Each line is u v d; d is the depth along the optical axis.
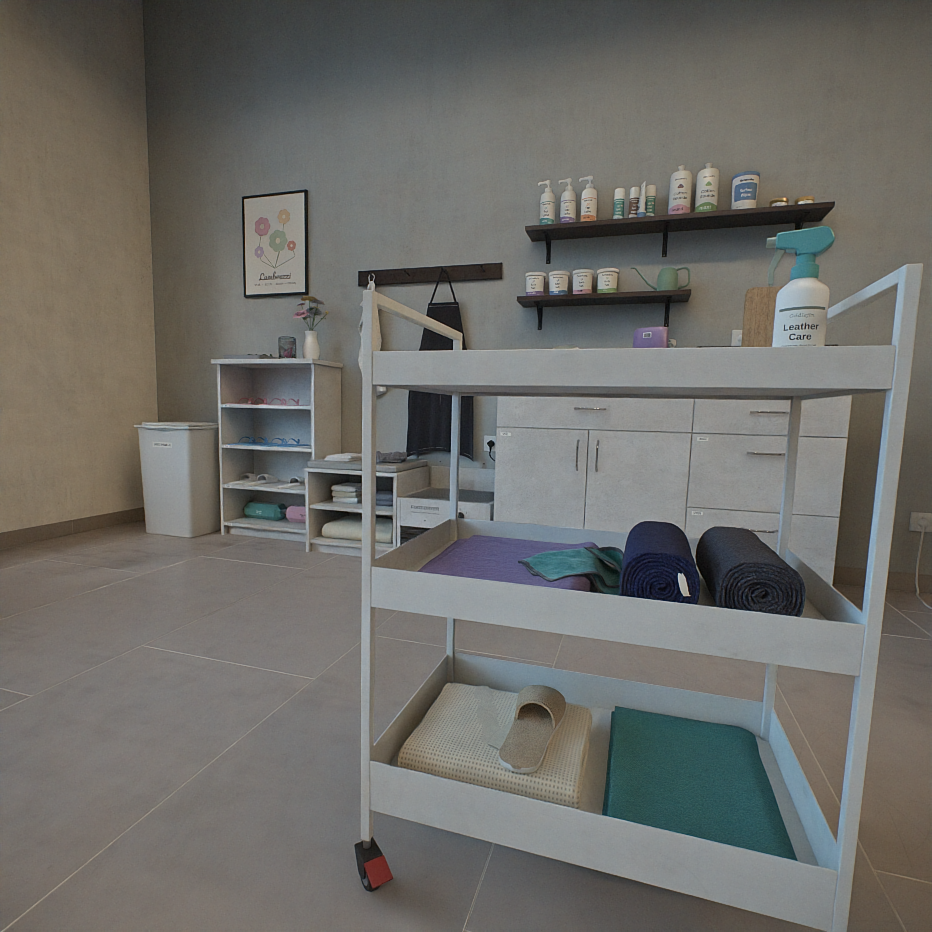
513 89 2.780
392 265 3.070
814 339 0.702
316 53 3.082
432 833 0.982
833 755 1.241
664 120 2.587
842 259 2.428
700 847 0.710
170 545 2.965
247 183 3.298
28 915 0.806
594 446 2.365
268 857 0.921
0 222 2.722
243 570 2.542
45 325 2.955
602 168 2.690
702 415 2.224
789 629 0.652
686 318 2.642
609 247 2.716
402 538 2.751
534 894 0.862
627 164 2.654
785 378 0.628
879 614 0.622
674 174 2.498
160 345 3.615
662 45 2.558
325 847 0.945
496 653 1.727
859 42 2.333
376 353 0.779
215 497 3.295
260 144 3.245
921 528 2.417
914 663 1.730
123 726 1.286
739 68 2.474
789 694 1.514
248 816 1.012
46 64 2.884
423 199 2.978
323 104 3.099
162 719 1.318
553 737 0.966
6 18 2.696
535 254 2.827
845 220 2.410
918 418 2.401
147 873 0.883
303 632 1.853
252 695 1.438
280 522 3.258
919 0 2.259
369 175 3.058
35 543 2.937
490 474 2.986
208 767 1.147
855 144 2.373
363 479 0.804
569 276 2.738
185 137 3.398
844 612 0.722
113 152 3.271
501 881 0.885
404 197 3.009
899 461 0.602
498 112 2.813
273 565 2.636
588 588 0.846
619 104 2.638
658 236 2.644
